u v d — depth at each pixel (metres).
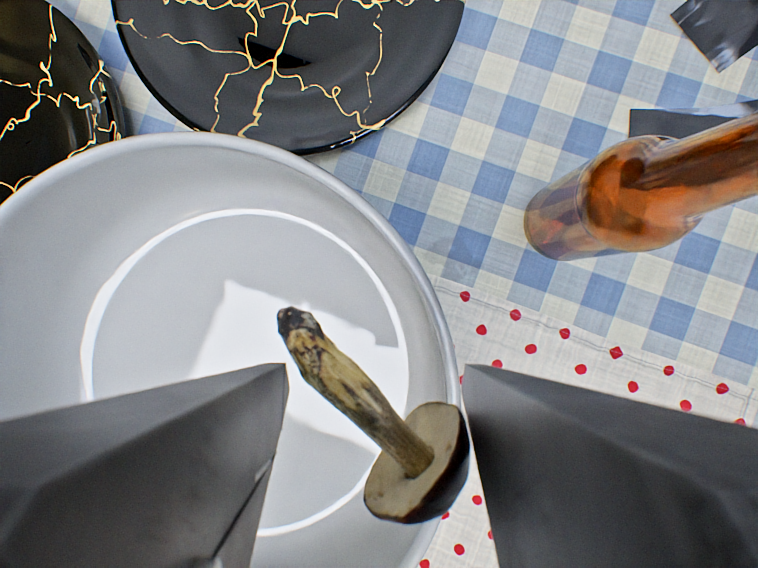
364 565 0.266
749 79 0.337
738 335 0.337
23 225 0.253
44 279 0.297
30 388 0.305
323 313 0.325
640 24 0.341
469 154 0.348
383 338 0.321
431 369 0.301
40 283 0.295
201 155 0.262
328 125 0.331
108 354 0.334
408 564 0.220
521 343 0.344
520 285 0.345
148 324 0.333
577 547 0.054
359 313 0.323
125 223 0.317
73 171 0.237
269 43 0.349
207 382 0.083
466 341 0.346
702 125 0.335
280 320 0.123
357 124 0.324
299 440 0.326
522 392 0.074
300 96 0.342
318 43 0.347
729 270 0.337
